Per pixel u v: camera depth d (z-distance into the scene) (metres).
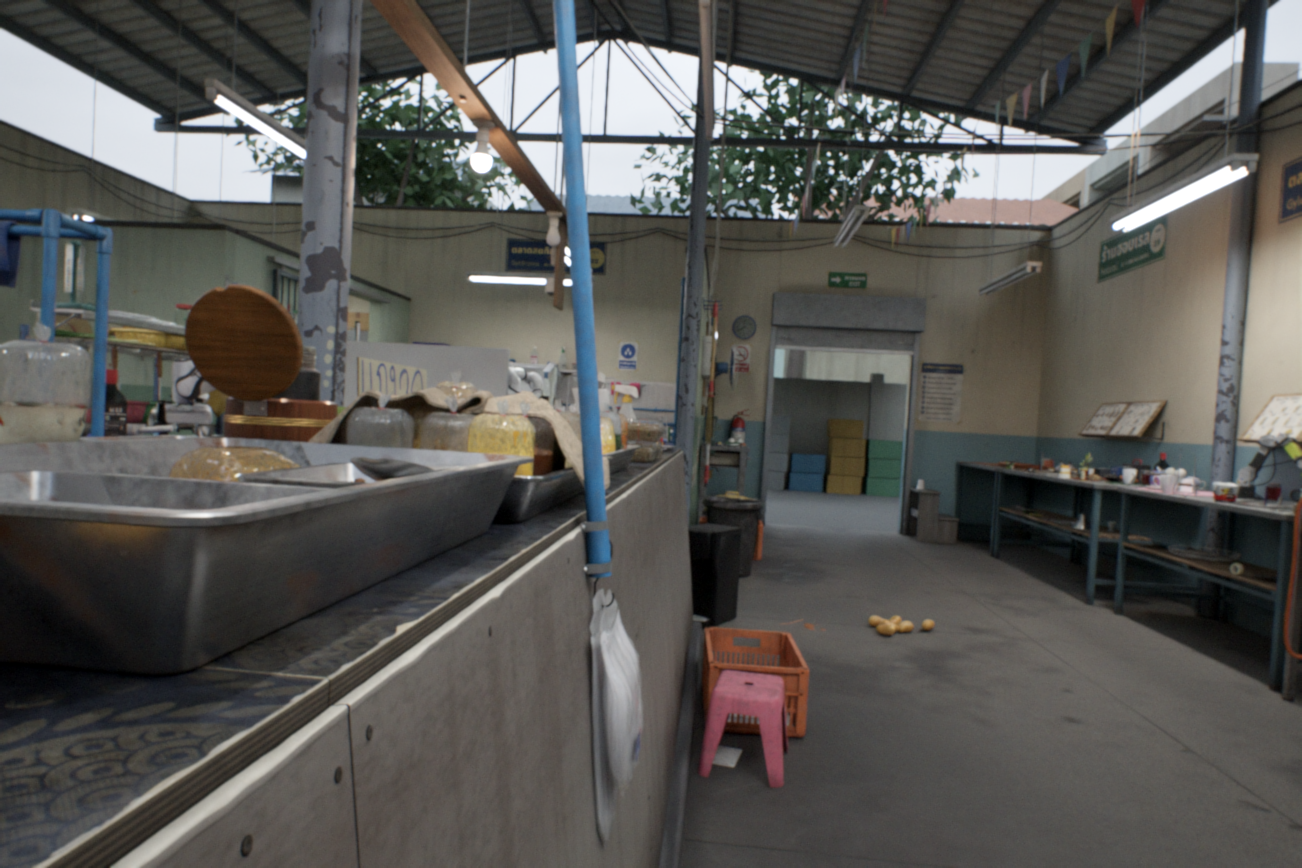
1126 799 2.458
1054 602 5.394
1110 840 2.198
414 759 0.475
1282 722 3.241
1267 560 4.774
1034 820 2.289
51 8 7.181
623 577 1.453
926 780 2.513
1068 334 7.734
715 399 8.678
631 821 1.363
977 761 2.682
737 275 8.625
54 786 0.277
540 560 0.822
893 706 3.174
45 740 0.312
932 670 3.687
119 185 8.103
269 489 0.613
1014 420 8.393
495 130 2.617
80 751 0.304
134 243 5.701
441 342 8.947
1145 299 6.345
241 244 5.821
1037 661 3.934
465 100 2.353
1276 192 4.885
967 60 7.651
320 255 2.038
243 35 7.820
